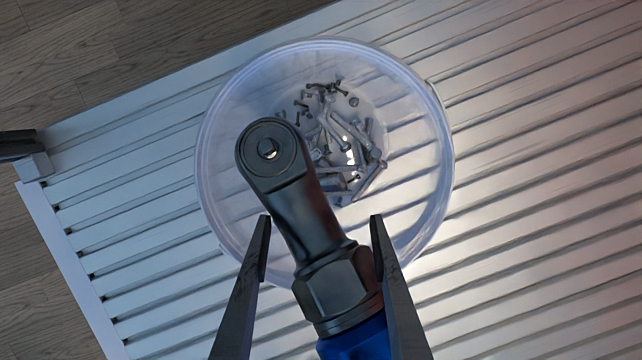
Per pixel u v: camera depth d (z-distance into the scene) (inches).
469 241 20.30
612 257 20.69
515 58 18.97
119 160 19.75
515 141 19.55
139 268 20.57
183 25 51.81
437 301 20.82
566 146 19.58
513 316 21.39
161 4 51.44
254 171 7.05
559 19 18.71
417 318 5.15
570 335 21.03
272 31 18.83
